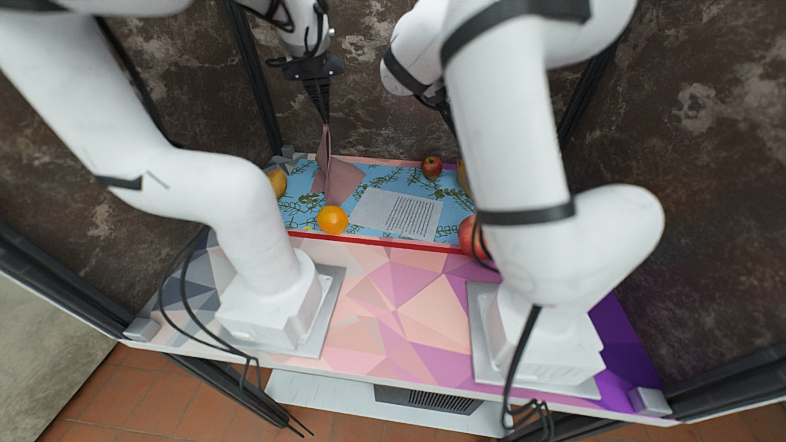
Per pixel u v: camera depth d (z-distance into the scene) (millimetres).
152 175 275
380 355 418
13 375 891
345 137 808
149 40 442
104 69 249
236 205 277
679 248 386
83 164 371
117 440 997
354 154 845
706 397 309
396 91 423
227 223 286
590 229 210
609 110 558
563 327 343
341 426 1031
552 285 203
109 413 1057
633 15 516
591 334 359
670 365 383
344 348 425
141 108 290
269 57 681
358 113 752
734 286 317
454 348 426
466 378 395
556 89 647
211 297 489
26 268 304
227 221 284
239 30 628
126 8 179
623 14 214
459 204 681
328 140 672
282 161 828
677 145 403
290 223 628
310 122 789
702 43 380
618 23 217
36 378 949
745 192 315
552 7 171
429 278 521
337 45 643
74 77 230
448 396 743
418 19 308
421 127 756
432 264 545
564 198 184
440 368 405
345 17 603
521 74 170
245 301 391
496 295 407
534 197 186
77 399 1090
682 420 353
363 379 411
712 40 367
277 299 392
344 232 608
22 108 309
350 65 670
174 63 490
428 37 308
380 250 572
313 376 946
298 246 578
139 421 1039
